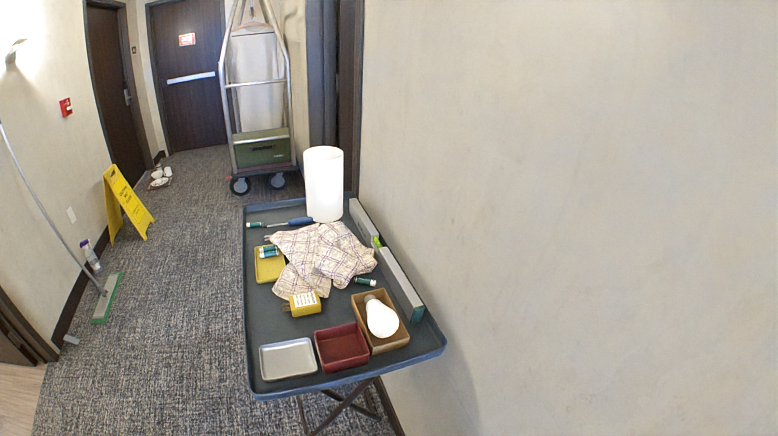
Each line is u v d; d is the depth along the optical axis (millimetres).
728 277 82
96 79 1848
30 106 969
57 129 1283
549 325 297
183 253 1859
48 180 1205
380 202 831
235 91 2782
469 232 452
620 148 187
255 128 2820
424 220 597
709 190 102
